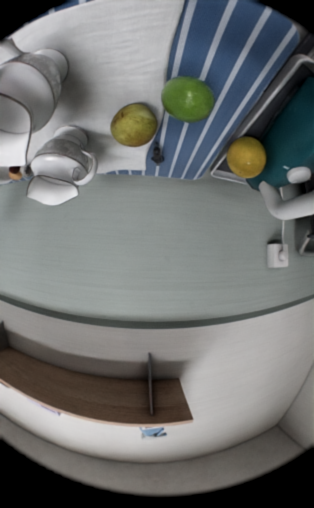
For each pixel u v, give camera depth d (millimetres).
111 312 391
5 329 316
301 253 454
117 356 373
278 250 439
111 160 262
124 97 128
